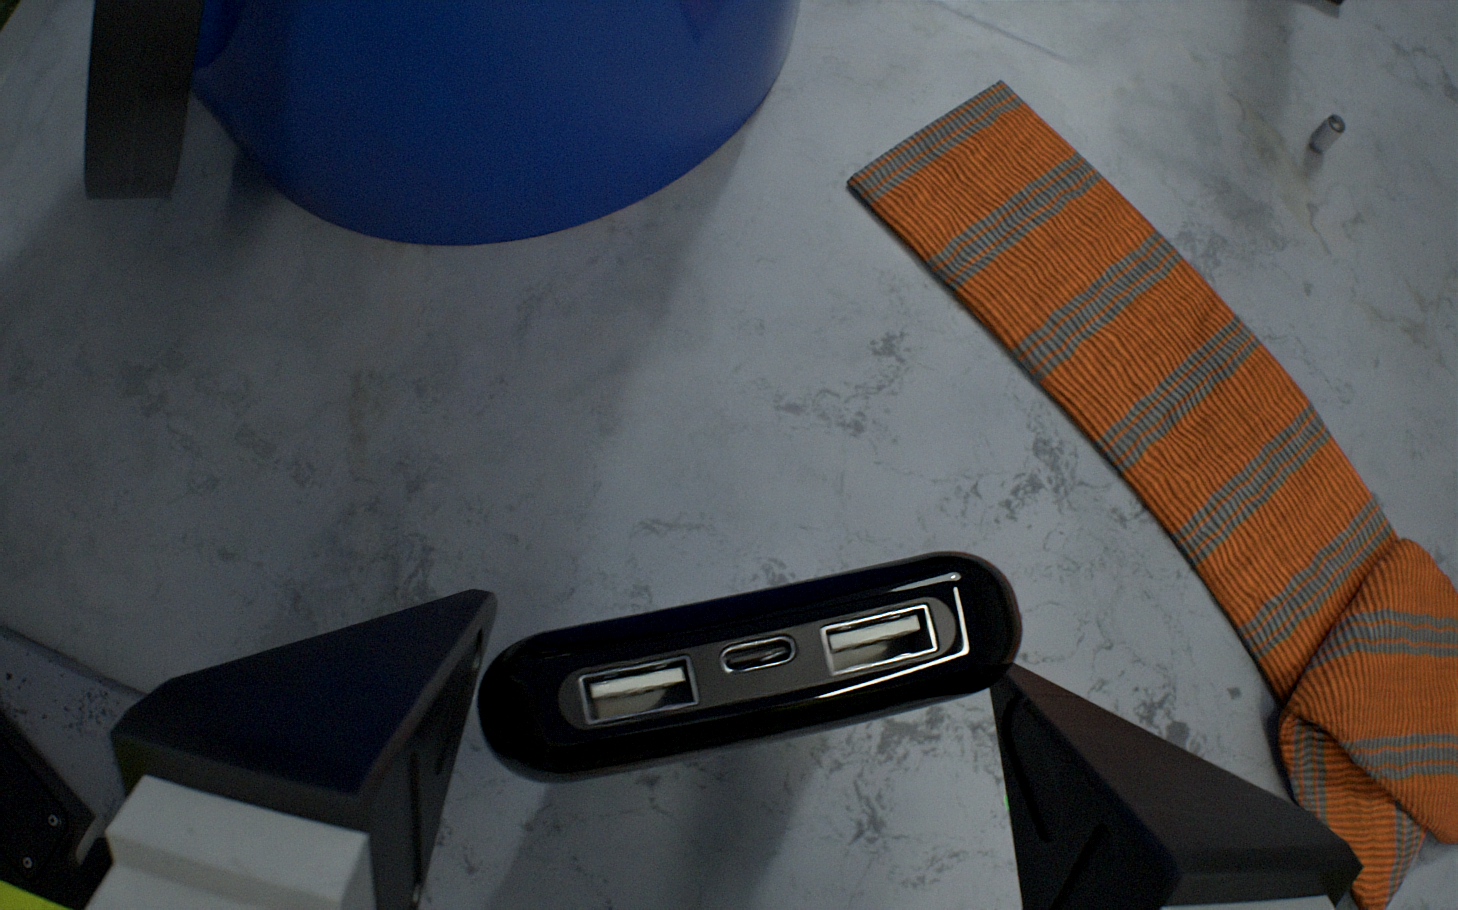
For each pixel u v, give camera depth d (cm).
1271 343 27.7
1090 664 24.6
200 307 27.3
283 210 28.4
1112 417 26.4
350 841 7.2
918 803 23.5
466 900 22.4
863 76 30.3
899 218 28.2
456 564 25.1
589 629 11.1
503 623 24.7
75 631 24.1
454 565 25.1
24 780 20.7
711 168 29.0
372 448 26.1
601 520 25.6
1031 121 29.5
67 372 26.6
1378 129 30.9
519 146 23.1
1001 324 27.2
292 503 25.5
